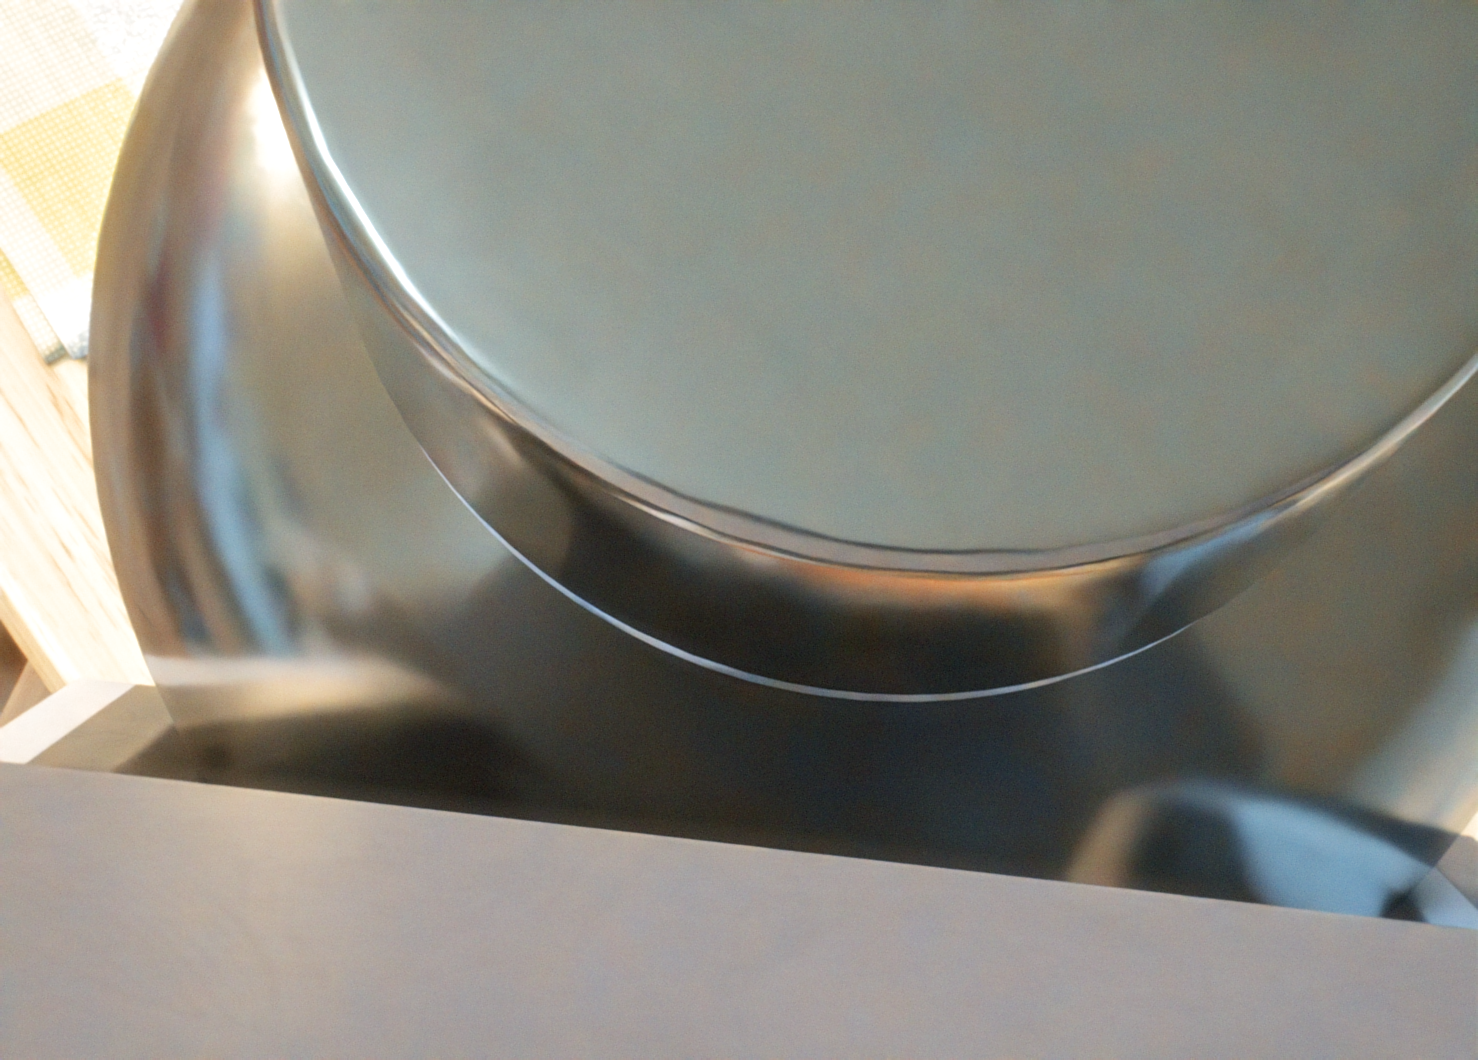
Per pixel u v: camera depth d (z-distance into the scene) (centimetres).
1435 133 8.0
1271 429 7.7
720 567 8.0
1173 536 7.7
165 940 6.5
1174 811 10.6
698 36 8.0
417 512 10.6
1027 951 7.0
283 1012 6.2
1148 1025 6.6
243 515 10.9
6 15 57.8
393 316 7.8
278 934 6.6
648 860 7.4
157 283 11.3
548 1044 6.2
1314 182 7.9
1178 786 10.6
